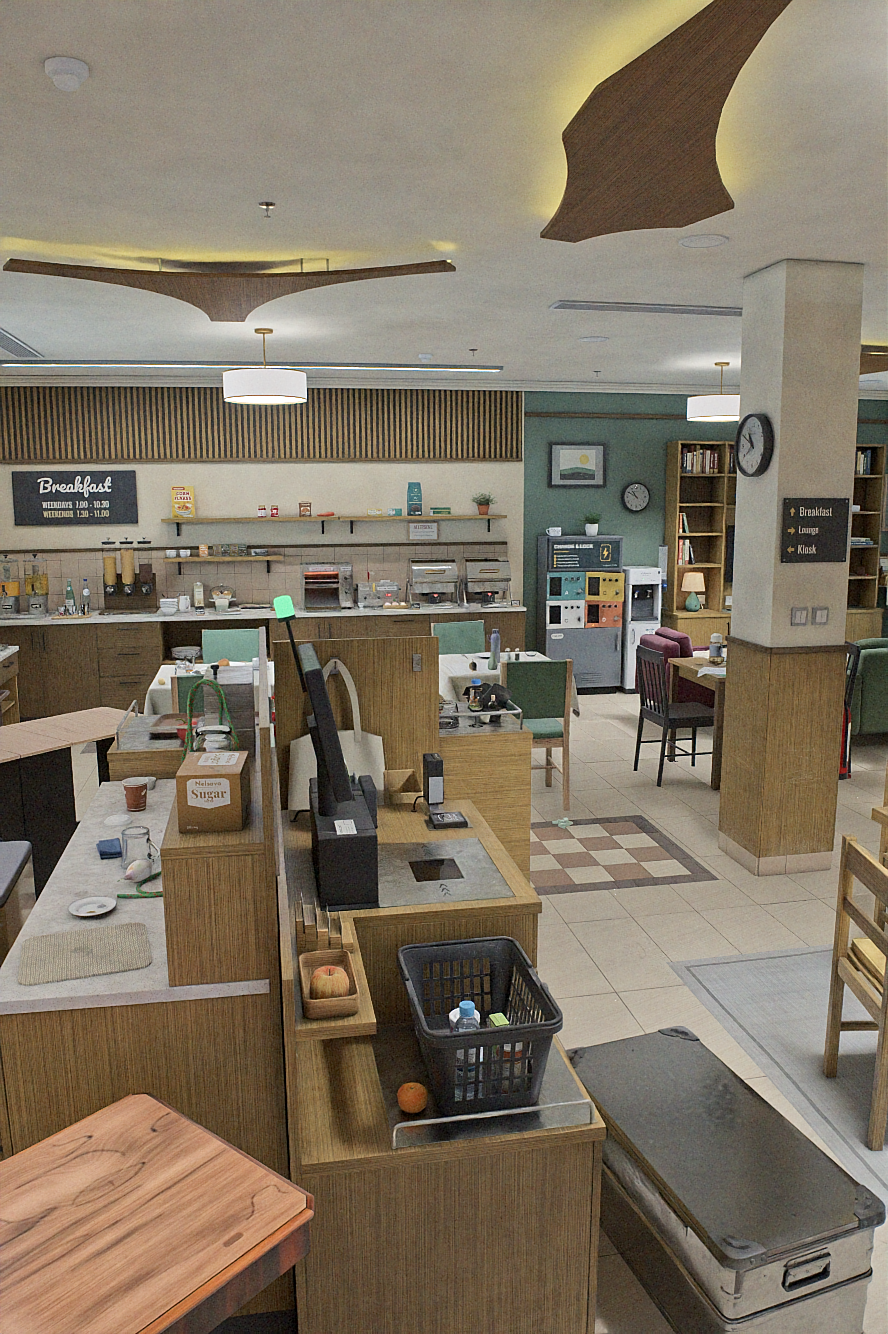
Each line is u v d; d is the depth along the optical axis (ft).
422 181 10.526
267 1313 6.767
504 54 7.436
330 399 27.942
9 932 8.681
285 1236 4.748
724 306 17.482
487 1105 6.298
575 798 19.624
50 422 26.612
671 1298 6.911
